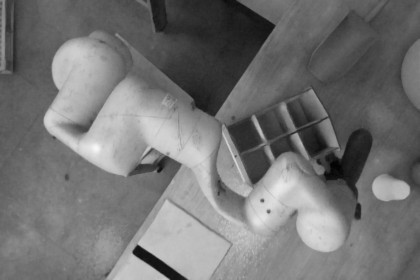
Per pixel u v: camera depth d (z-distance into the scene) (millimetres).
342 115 958
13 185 1830
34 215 1819
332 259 934
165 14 1786
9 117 1852
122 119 481
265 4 1646
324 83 964
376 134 954
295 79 965
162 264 934
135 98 484
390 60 967
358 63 967
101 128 484
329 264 933
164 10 1746
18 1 1892
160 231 938
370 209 941
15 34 1881
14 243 1811
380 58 967
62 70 613
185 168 952
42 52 1874
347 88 963
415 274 882
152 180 1826
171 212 941
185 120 495
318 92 963
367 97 961
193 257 934
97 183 1827
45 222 1816
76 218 1817
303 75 966
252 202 554
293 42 972
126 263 933
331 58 966
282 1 1534
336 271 932
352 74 965
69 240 1810
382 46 969
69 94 549
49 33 1880
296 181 510
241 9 1840
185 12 1882
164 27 1878
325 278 931
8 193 1827
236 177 949
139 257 934
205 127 502
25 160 1837
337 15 976
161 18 1771
